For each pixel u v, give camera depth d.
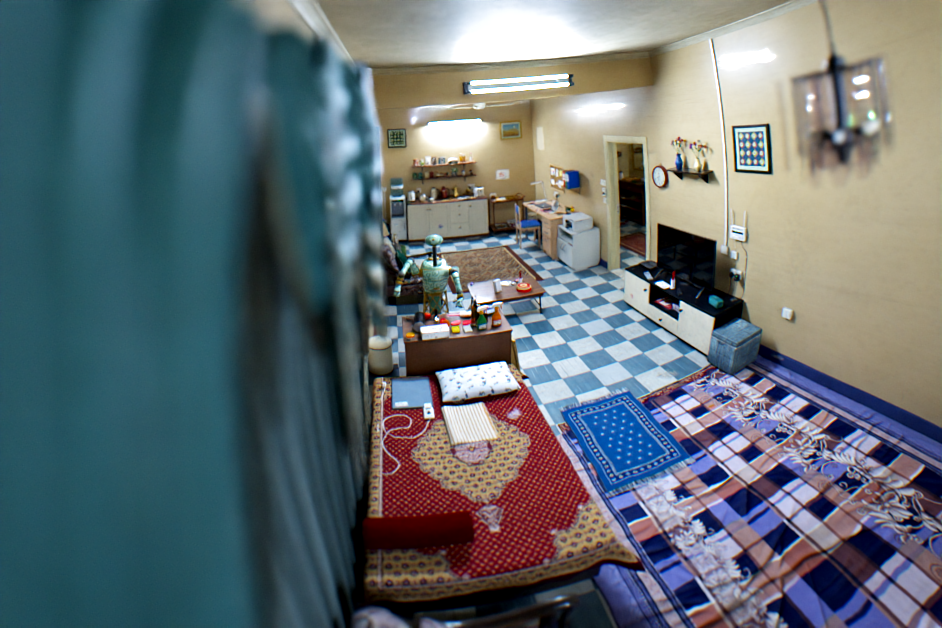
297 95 0.461
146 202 0.203
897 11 1.164
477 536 0.727
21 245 0.106
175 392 0.147
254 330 0.286
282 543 0.316
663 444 1.220
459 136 8.099
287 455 0.523
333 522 0.624
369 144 0.841
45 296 0.103
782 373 1.285
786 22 2.186
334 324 0.499
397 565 0.575
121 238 0.179
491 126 8.176
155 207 0.206
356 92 0.826
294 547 0.322
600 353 2.641
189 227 0.223
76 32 0.168
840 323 1.051
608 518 0.775
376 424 1.721
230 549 0.094
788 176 2.011
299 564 0.295
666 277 3.088
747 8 2.239
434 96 3.959
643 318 3.045
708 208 2.904
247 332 0.291
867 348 0.738
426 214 7.207
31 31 0.152
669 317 2.643
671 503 0.708
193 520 0.086
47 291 0.106
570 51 3.589
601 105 5.284
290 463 0.516
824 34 1.804
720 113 2.912
